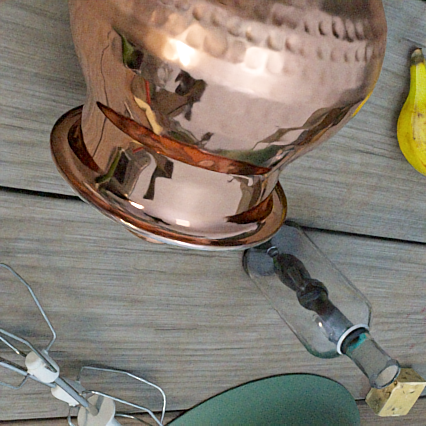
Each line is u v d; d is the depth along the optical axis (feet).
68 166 1.009
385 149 1.580
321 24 0.803
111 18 0.816
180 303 1.538
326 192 1.565
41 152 1.197
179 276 1.495
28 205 1.239
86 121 0.995
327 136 0.920
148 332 1.540
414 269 1.872
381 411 2.052
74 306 1.406
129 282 1.439
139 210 0.962
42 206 1.253
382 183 1.635
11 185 1.205
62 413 1.549
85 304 1.417
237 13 0.772
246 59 0.785
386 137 1.561
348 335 1.336
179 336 1.592
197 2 0.773
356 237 1.702
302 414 1.816
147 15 0.790
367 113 1.497
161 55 0.795
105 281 1.409
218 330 1.642
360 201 1.633
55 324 1.408
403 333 2.012
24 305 1.349
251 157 0.893
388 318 1.937
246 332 1.692
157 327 1.545
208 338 1.640
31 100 1.141
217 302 1.590
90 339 1.473
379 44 0.884
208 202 0.958
